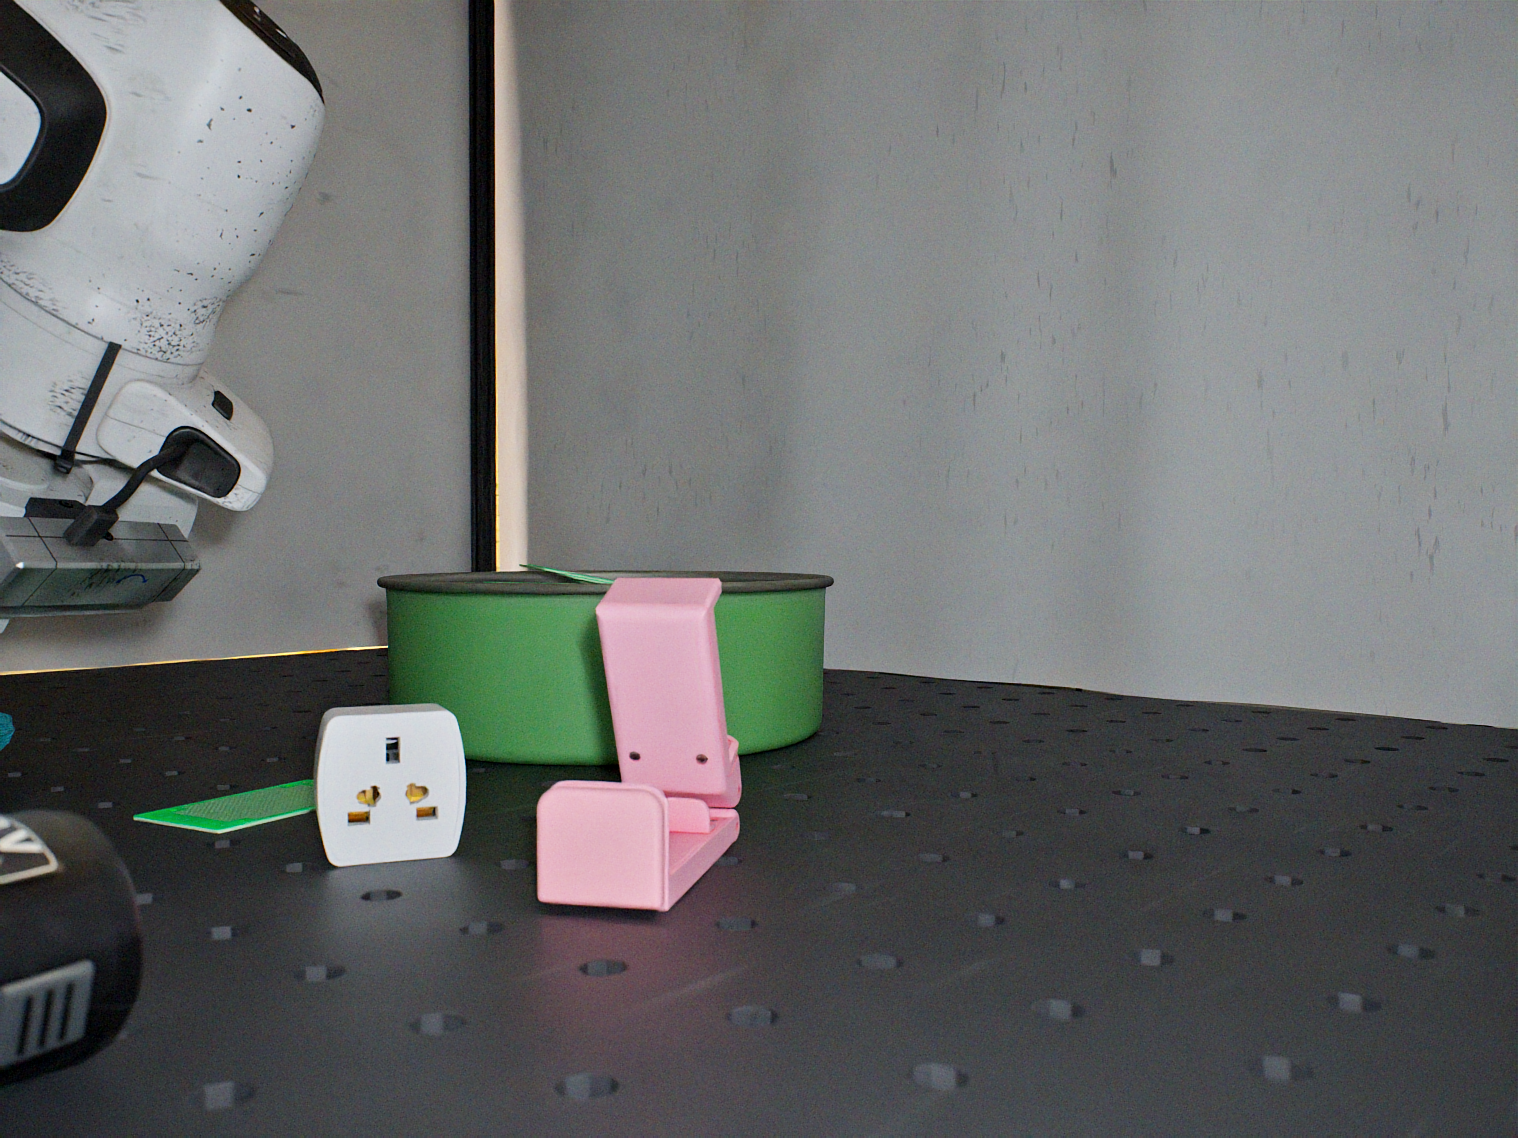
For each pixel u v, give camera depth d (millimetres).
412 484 1316
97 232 462
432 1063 268
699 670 425
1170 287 875
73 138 440
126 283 473
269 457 546
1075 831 481
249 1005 301
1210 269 861
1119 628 908
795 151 1092
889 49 1035
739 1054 273
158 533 538
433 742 438
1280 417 841
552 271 1313
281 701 859
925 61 1017
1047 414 953
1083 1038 282
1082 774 597
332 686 946
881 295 1045
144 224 463
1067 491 945
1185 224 868
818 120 1074
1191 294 867
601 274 1258
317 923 365
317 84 489
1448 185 770
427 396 1325
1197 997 307
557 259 1307
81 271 468
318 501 1242
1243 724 759
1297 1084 258
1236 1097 252
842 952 340
